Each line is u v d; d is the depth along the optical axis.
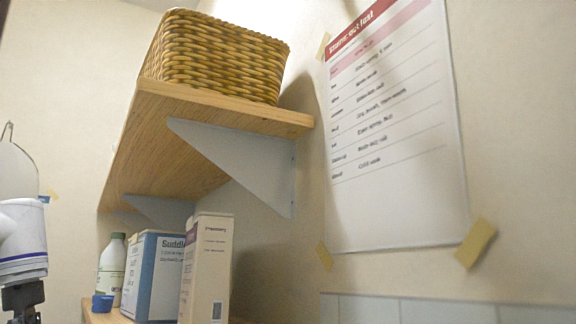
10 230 0.803
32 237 0.825
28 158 1.290
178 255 0.614
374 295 0.404
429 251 0.358
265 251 0.672
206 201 1.054
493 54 0.331
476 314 0.300
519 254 0.285
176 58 0.548
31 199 0.850
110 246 0.910
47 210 1.309
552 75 0.284
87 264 1.321
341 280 0.469
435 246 0.353
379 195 0.429
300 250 0.567
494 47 0.331
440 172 0.359
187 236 0.580
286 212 0.603
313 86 0.609
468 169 0.335
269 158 0.615
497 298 0.295
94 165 1.411
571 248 0.256
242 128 0.591
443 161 0.358
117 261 0.894
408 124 0.406
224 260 0.494
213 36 0.571
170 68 0.549
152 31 1.646
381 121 0.446
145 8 1.656
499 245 0.300
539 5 0.301
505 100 0.314
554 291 0.261
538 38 0.298
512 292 0.285
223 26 0.580
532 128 0.291
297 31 0.696
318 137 0.571
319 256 0.516
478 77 0.340
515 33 0.316
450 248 0.339
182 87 0.506
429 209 0.364
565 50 0.279
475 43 0.349
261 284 0.666
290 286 0.577
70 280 1.288
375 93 0.464
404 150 0.405
